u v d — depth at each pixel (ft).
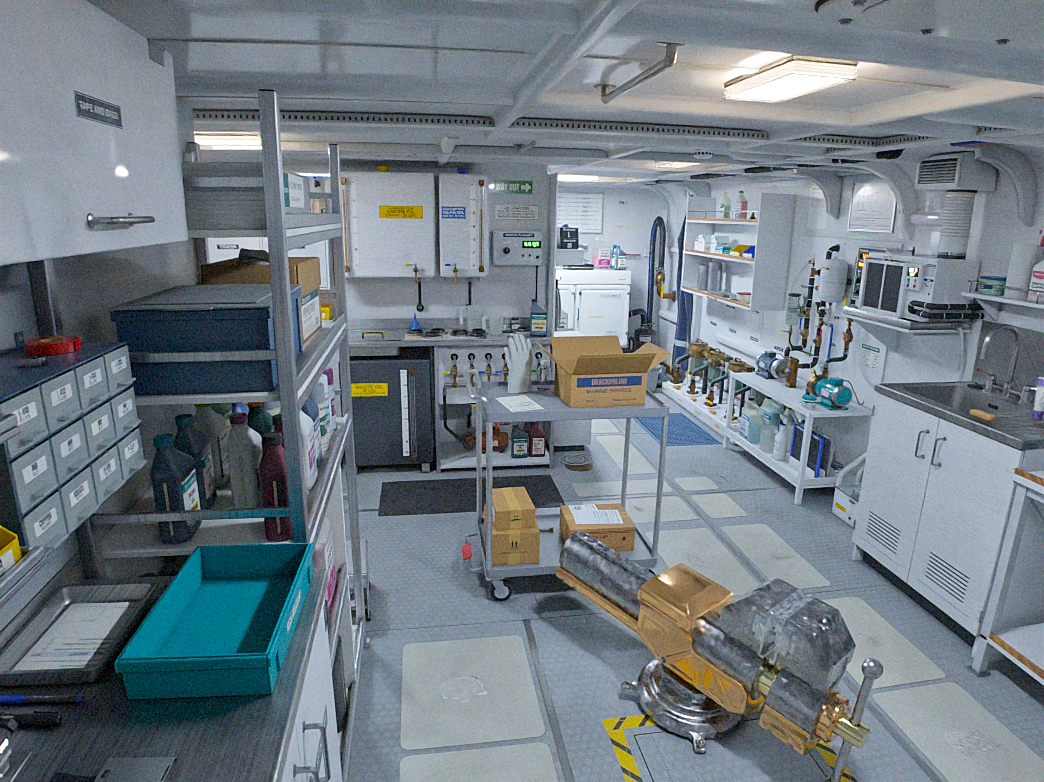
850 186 12.707
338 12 3.264
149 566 5.274
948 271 9.597
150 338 4.048
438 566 10.041
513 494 9.616
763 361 14.611
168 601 3.603
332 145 6.555
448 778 6.174
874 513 9.723
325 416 6.204
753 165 11.411
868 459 9.844
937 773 6.203
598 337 9.914
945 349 10.025
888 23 3.316
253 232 3.912
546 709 7.110
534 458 14.150
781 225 14.734
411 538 10.895
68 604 3.817
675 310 21.965
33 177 2.151
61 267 4.046
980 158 8.437
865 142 8.179
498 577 8.946
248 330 4.145
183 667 3.065
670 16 3.475
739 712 6.352
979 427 7.718
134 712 3.019
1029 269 8.460
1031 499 7.072
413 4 3.275
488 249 13.223
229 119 6.955
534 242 13.888
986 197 9.508
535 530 9.156
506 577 9.772
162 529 4.388
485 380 13.555
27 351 3.317
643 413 8.647
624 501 10.692
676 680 6.963
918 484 8.803
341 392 7.238
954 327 9.790
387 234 12.795
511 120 6.746
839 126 6.454
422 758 6.405
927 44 3.743
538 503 12.302
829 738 5.748
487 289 14.378
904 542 9.086
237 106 6.752
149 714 3.012
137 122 3.000
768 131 7.905
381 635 8.341
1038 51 3.773
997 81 4.615
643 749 6.572
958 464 8.095
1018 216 8.755
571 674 7.688
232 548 4.145
